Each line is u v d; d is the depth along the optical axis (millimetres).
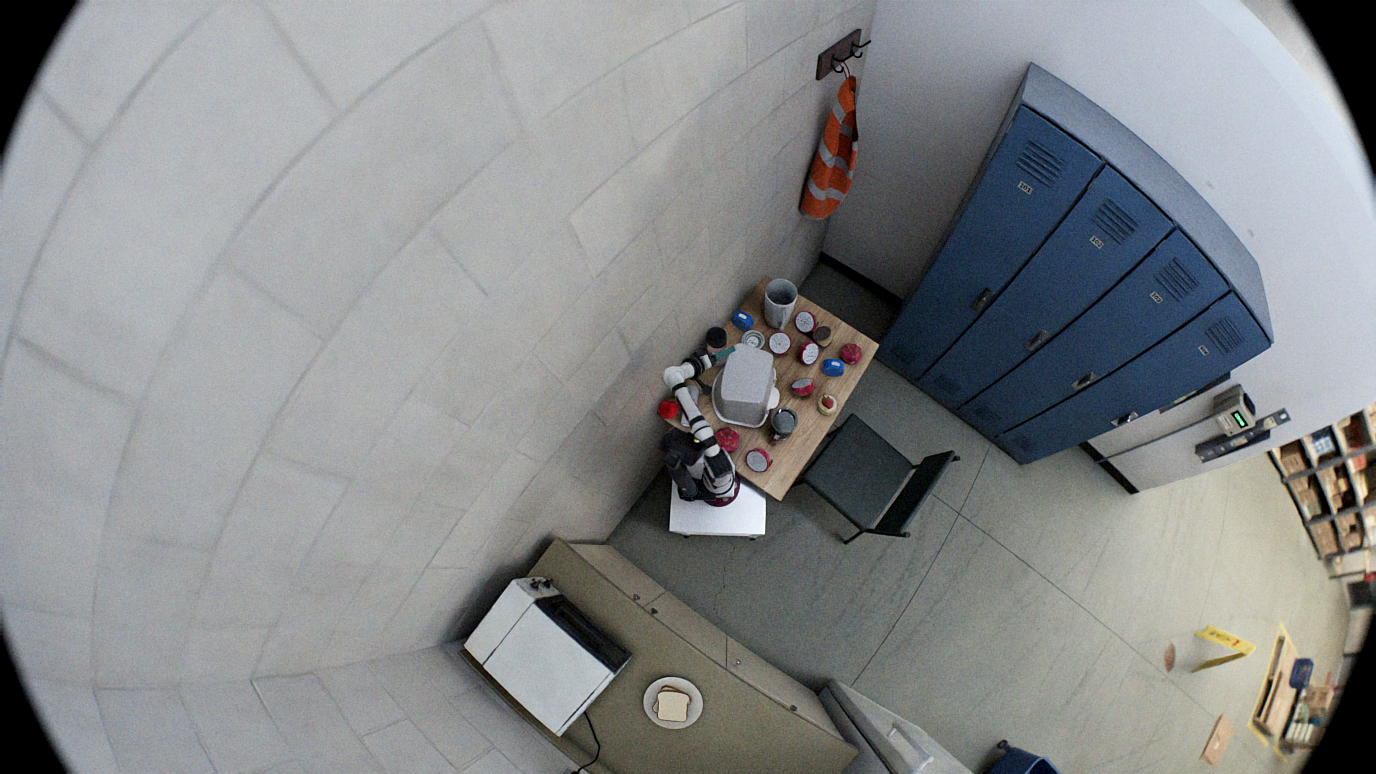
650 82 658
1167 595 1610
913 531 2140
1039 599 1868
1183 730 1077
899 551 2114
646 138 757
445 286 587
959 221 1310
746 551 2214
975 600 1948
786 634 2037
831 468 1850
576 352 1024
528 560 1510
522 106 498
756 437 1668
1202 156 555
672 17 576
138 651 205
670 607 1768
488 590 1342
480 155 498
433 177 459
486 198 555
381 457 642
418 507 801
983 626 1884
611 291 997
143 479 231
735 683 1227
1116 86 686
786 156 1345
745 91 905
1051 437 1752
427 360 635
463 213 537
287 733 441
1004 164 992
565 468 1344
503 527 1195
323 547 588
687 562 2224
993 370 1772
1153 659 1466
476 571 1189
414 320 569
